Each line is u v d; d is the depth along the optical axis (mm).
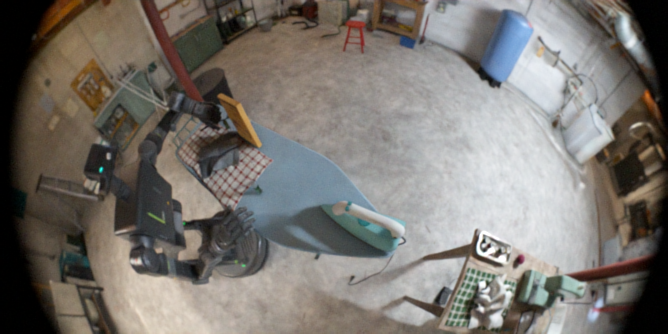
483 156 1800
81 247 856
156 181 531
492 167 1733
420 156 1793
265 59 2647
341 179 717
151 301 953
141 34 1485
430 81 2380
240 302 1147
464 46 2785
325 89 2233
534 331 365
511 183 1631
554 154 1844
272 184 707
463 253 806
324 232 624
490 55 2104
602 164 1745
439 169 1726
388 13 2858
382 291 1233
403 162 1762
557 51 1397
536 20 1341
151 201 462
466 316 531
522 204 1500
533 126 2107
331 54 2646
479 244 675
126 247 1181
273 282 1259
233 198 675
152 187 491
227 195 680
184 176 1679
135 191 395
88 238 1035
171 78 2221
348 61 2545
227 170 734
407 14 2896
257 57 2701
